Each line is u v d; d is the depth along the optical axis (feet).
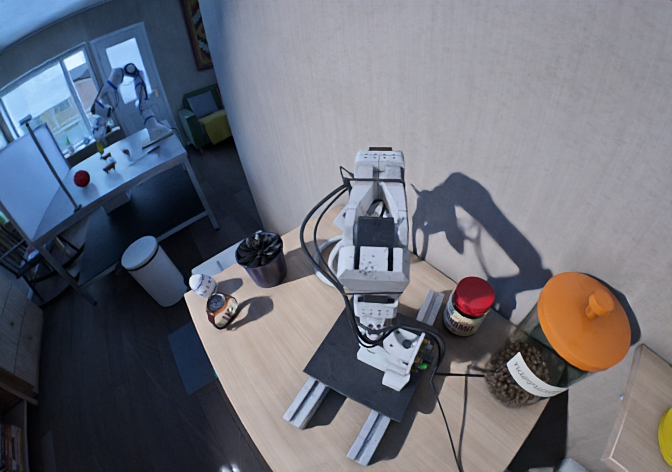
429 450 0.956
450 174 1.270
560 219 0.903
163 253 4.522
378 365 1.133
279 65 1.924
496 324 1.386
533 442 1.699
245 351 1.373
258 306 1.595
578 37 0.514
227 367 1.299
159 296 4.575
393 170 0.852
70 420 2.799
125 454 2.639
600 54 0.491
